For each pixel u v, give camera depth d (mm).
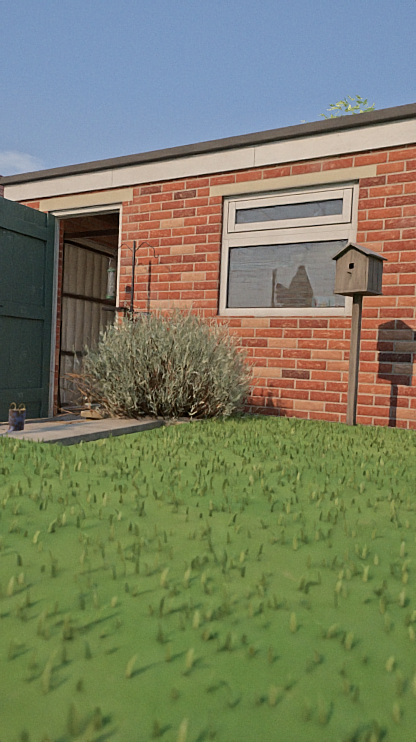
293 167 3687
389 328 3383
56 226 4848
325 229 3619
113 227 6212
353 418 2917
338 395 3541
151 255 4260
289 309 3743
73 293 5762
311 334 3629
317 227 3646
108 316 6348
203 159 4002
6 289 4354
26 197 4892
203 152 3989
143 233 4296
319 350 3605
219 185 3967
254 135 3762
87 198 4575
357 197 3517
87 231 5323
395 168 3366
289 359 3706
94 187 4508
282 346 3728
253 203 3865
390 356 3382
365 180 3455
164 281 4202
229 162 3898
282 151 3702
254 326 3831
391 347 3378
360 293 2885
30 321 4598
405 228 3340
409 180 3326
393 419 3377
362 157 3463
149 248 4268
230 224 3954
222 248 3996
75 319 5813
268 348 3782
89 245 5928
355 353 2905
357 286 2828
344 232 3558
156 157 4161
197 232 4054
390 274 3384
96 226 5929
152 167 4224
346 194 3543
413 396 3319
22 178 4862
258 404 3816
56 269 4858
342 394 3527
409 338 3329
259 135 3744
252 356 3841
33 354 4648
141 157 4229
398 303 3357
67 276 5662
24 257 4504
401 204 3350
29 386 4627
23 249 4492
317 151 3583
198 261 4051
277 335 3745
